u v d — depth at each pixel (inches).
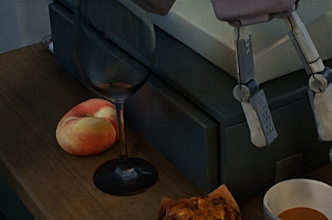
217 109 30.54
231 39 32.34
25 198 34.62
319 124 20.48
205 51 33.80
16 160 35.89
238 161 31.37
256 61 31.31
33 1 95.34
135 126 36.21
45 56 44.61
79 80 40.62
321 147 33.76
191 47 34.74
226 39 32.42
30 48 45.57
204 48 33.80
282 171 32.86
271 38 31.77
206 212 27.11
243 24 20.30
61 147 36.66
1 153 36.48
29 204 34.34
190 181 34.00
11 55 44.92
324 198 29.75
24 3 94.86
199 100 31.35
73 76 42.45
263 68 31.67
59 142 35.77
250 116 21.49
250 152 31.52
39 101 40.34
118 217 32.11
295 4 20.08
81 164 35.42
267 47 31.40
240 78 21.24
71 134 35.25
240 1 19.93
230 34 32.64
